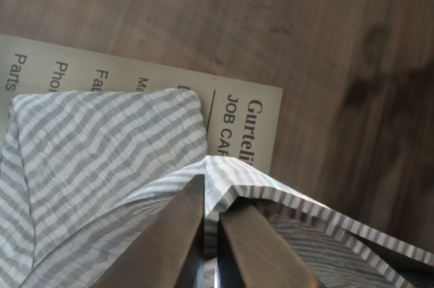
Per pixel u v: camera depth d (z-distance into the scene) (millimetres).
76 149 275
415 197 293
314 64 309
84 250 182
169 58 306
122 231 166
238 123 297
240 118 298
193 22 312
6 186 279
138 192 147
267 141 296
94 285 90
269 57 308
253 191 113
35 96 283
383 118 302
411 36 315
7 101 295
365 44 312
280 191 115
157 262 96
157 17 311
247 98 301
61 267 197
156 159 279
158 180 140
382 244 126
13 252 271
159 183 139
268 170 292
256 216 109
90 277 198
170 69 303
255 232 104
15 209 277
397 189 293
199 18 312
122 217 155
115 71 301
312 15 316
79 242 178
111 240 173
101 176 275
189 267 101
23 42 303
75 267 195
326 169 294
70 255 187
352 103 304
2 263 270
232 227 105
